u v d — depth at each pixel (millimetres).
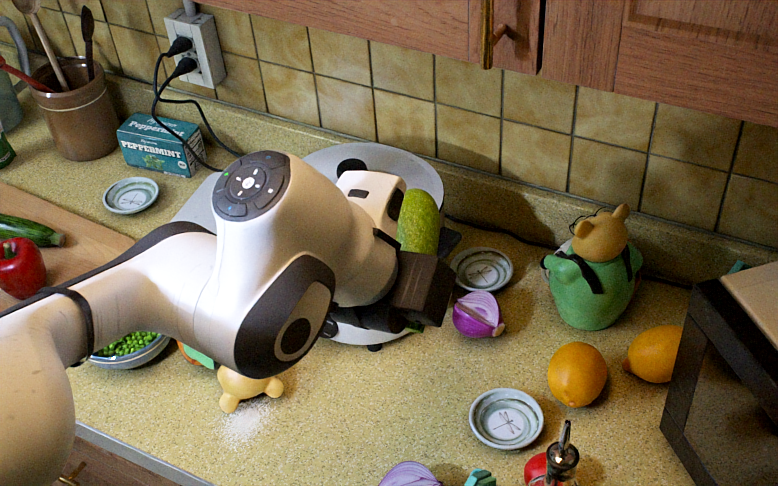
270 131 1584
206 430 1218
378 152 1302
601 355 1190
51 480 582
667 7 761
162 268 749
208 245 757
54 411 570
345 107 1488
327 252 737
